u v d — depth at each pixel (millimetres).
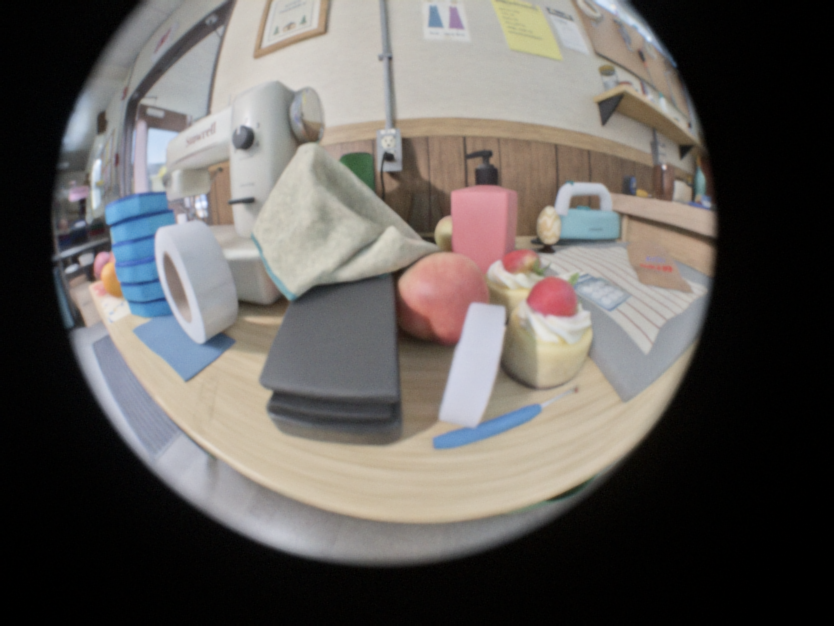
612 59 325
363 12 492
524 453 58
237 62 585
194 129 273
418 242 174
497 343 79
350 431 78
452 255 168
